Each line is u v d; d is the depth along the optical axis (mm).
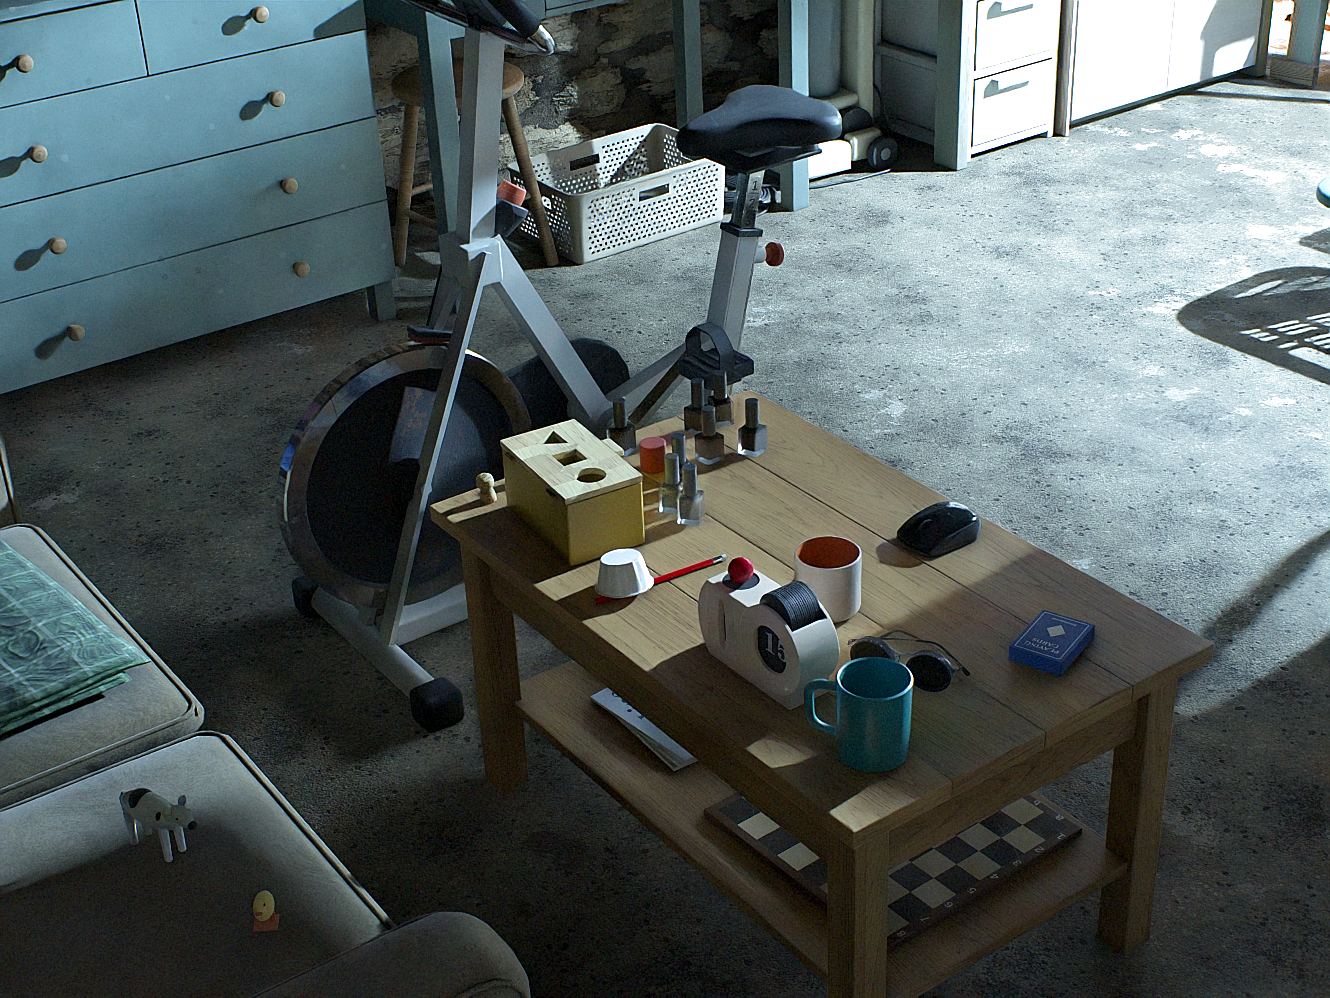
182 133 3798
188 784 2123
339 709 2967
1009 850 2366
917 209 4732
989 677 2172
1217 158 4961
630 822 2696
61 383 4054
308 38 3879
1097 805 2686
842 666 2033
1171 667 2178
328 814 2740
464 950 1617
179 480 3649
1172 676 2187
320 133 3975
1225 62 5429
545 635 2505
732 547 2448
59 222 3719
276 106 3864
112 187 3755
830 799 1992
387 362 2853
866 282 4346
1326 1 5359
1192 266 4347
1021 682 2161
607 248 4585
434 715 2881
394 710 2958
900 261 4445
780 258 3233
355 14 3919
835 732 2055
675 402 3852
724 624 2208
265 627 3182
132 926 1922
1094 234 4540
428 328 2894
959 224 4633
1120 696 2139
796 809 2109
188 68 3754
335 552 2942
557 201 4467
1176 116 5266
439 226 4206
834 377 3921
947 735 2080
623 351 4075
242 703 2992
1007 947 2445
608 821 2700
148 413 3909
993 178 4901
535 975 2436
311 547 2901
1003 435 3668
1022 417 3730
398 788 2786
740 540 2462
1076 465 3552
